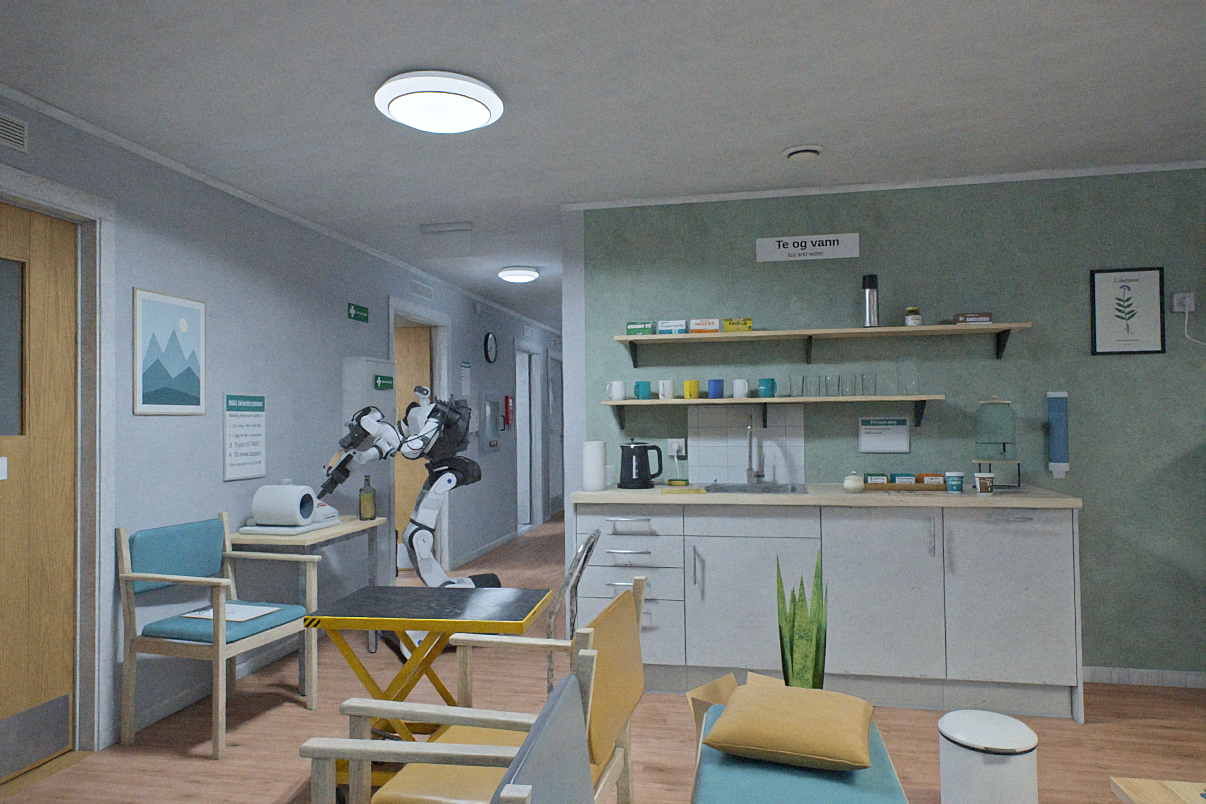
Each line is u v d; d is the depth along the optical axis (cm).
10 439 276.2
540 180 375.0
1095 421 366.1
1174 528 359.0
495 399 758.3
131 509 318.0
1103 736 302.7
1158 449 360.8
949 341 379.0
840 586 333.1
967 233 378.3
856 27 231.7
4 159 266.8
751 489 383.9
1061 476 360.9
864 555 331.4
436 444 426.8
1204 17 229.5
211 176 363.2
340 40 235.9
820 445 389.8
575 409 414.5
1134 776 269.4
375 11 219.5
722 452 398.7
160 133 310.2
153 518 329.4
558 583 592.5
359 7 217.4
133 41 235.8
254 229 399.3
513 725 151.6
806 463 390.9
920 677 332.4
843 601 332.7
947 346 379.1
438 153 335.8
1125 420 363.6
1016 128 315.2
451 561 648.4
